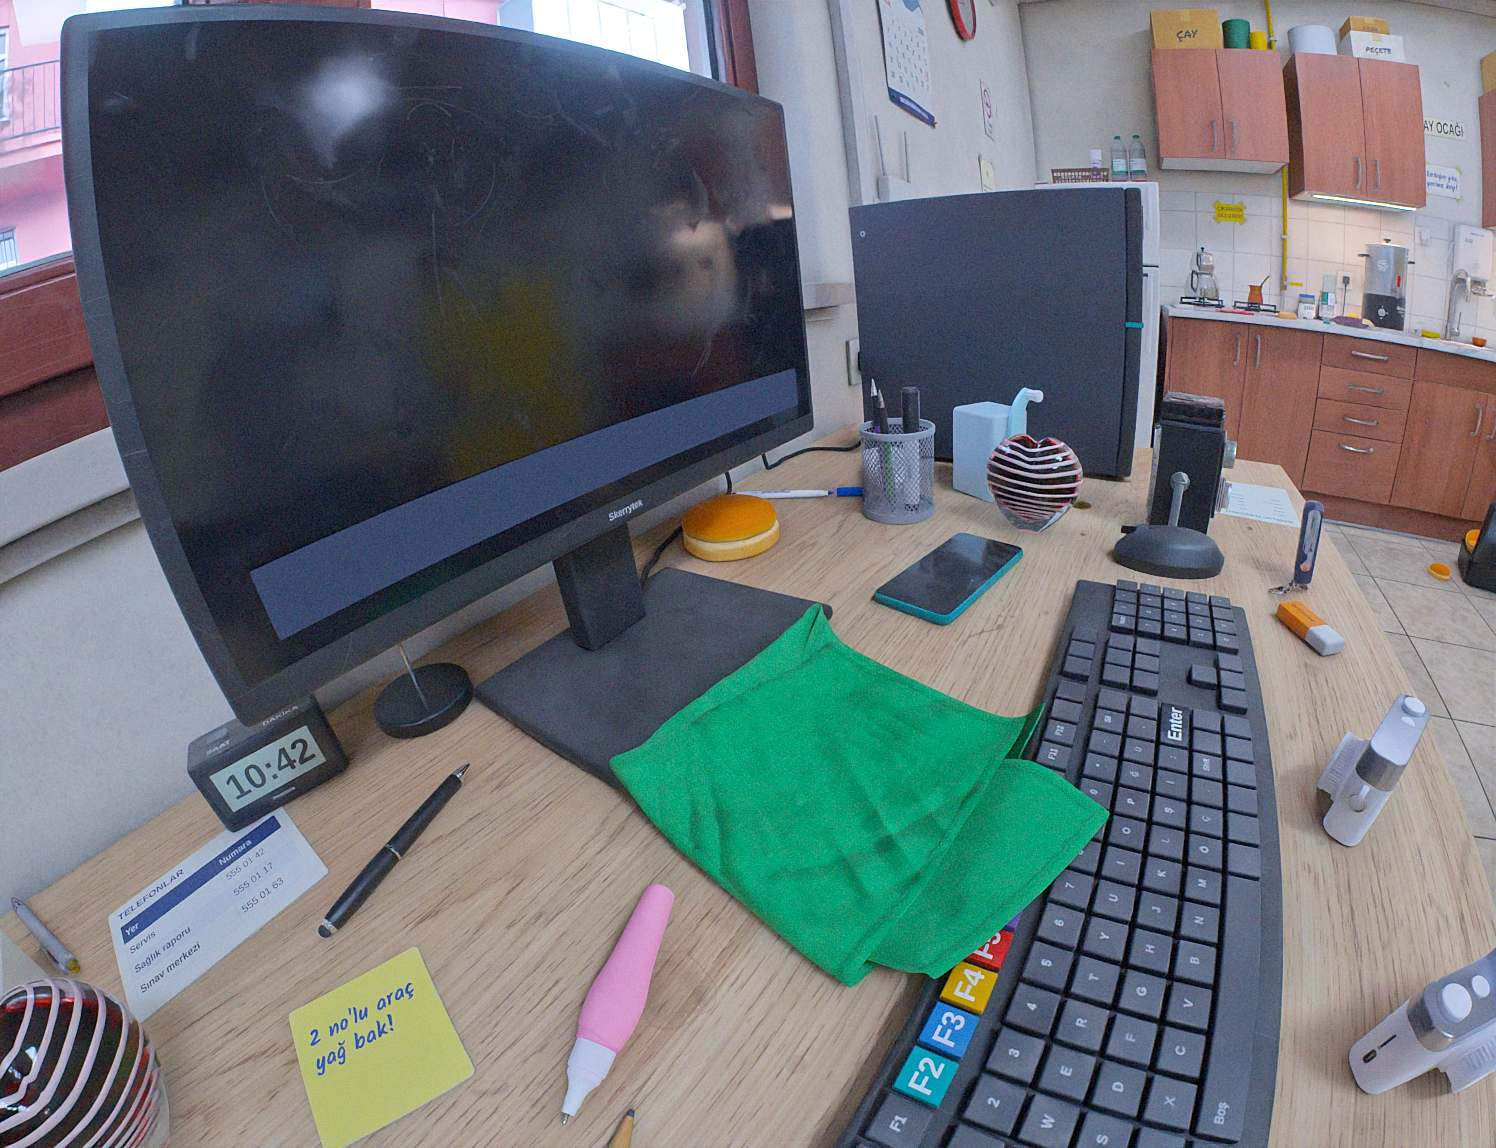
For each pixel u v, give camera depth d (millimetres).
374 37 178
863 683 358
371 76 184
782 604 455
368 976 193
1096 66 2130
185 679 298
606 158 306
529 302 288
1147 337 2077
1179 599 371
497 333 276
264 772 279
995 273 644
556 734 336
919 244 682
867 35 937
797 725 334
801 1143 137
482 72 227
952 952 176
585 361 327
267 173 164
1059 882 199
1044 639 390
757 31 789
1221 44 1589
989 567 480
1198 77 1695
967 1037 150
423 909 232
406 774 324
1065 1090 124
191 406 163
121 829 249
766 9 761
